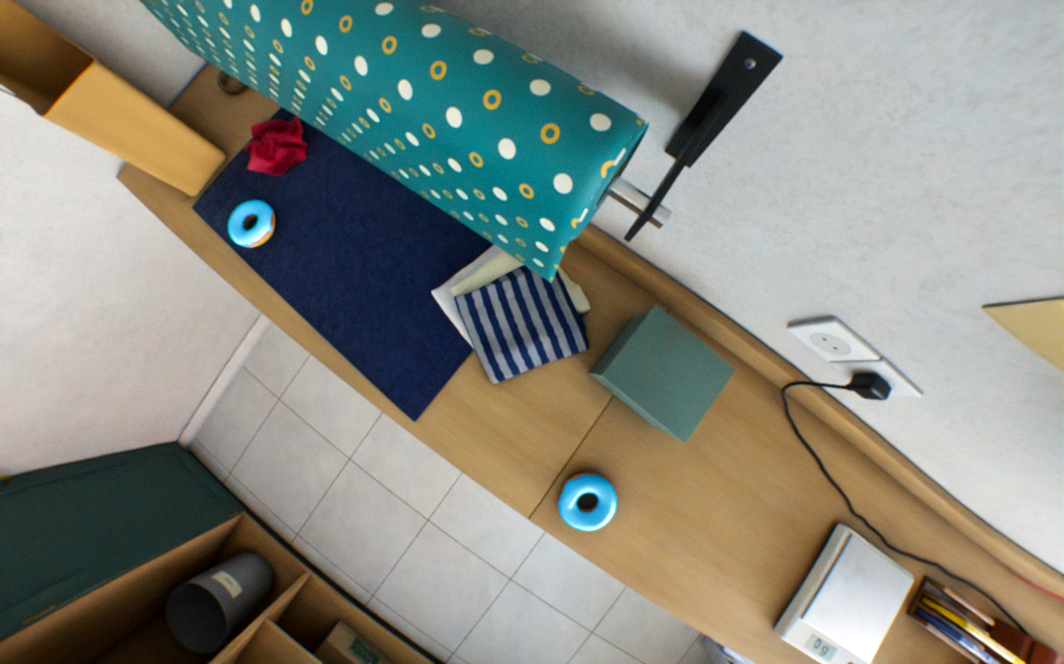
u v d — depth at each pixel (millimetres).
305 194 644
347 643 1169
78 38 500
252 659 972
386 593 1370
